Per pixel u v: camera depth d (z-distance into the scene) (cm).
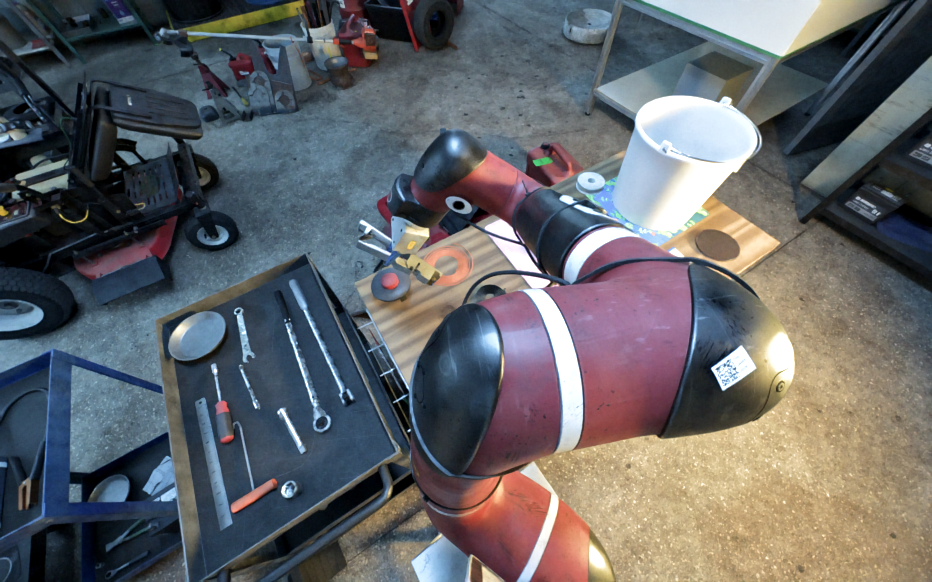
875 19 305.8
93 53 378.7
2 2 346.5
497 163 52.5
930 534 132.9
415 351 89.7
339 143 278.2
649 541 134.0
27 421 87.1
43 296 175.2
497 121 289.0
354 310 193.6
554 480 146.0
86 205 173.9
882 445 149.9
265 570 132.3
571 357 17.5
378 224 228.8
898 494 140.1
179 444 80.5
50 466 77.6
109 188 201.5
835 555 130.2
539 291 21.0
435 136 279.9
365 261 212.2
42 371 94.2
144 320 193.6
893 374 166.4
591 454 151.0
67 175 183.7
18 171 189.7
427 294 99.1
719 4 179.2
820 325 181.3
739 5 172.7
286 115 302.3
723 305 19.4
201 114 295.3
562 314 18.9
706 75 226.6
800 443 151.2
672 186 93.7
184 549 67.6
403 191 56.2
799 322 182.5
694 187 92.4
